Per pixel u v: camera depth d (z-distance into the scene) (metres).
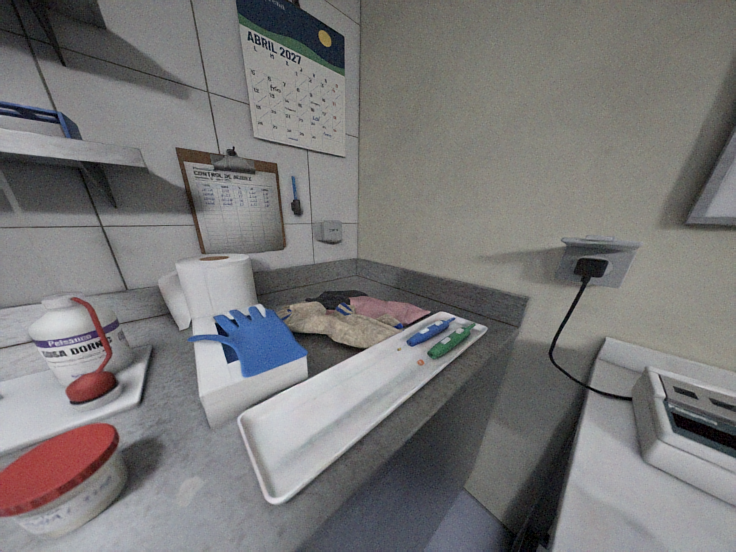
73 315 0.296
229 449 0.238
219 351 0.321
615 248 0.335
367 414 0.279
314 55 0.617
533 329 0.508
